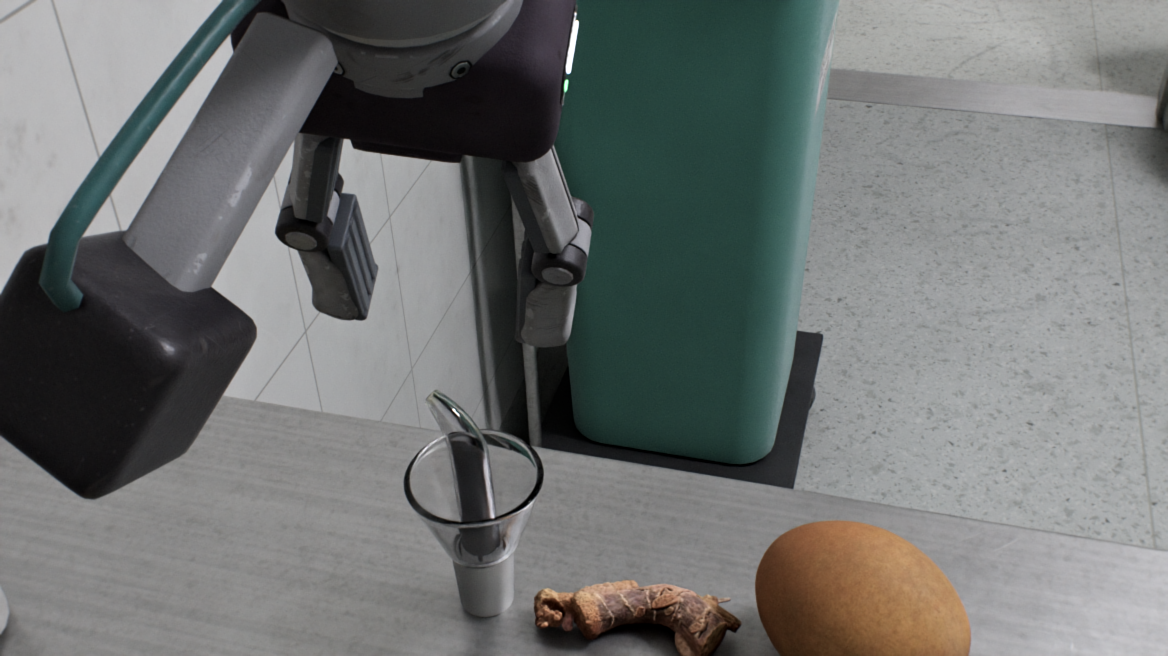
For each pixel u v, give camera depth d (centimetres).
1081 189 243.5
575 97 139.2
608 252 151.2
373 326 129.0
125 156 14.3
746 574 49.6
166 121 88.2
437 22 18.3
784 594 42.8
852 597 41.4
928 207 240.2
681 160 140.5
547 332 29.9
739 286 149.1
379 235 127.3
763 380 158.4
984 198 242.1
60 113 77.1
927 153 256.7
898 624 41.0
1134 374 198.6
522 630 47.7
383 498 53.7
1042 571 49.2
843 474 182.8
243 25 20.2
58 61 76.3
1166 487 178.5
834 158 256.3
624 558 50.5
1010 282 219.6
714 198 142.5
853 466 184.0
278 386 110.2
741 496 53.0
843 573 41.9
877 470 183.2
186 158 16.6
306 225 26.9
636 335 158.1
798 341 189.1
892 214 238.6
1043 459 183.9
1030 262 224.3
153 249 16.1
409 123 21.3
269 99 16.9
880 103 274.9
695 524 51.8
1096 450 185.0
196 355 15.1
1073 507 176.0
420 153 22.7
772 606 43.3
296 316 111.8
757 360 156.0
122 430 14.8
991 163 252.6
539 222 25.6
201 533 52.4
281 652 47.3
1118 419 190.3
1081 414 191.5
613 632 47.5
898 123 267.3
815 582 42.2
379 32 18.3
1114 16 307.3
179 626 48.4
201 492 54.3
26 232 75.6
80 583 50.4
